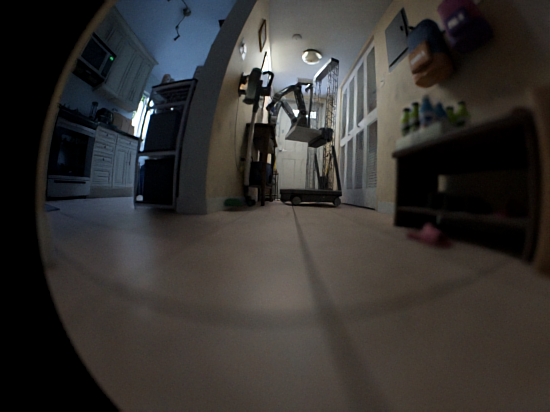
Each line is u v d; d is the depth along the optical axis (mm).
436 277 267
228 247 374
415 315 171
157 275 172
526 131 251
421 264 333
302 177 3565
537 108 184
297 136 2151
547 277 165
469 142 471
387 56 1346
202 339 101
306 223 809
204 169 827
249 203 1181
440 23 669
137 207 753
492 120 332
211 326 123
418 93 1017
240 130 1404
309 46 1932
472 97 632
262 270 281
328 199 2064
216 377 68
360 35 1710
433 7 684
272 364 99
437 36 616
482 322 132
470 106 654
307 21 1471
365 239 551
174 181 771
